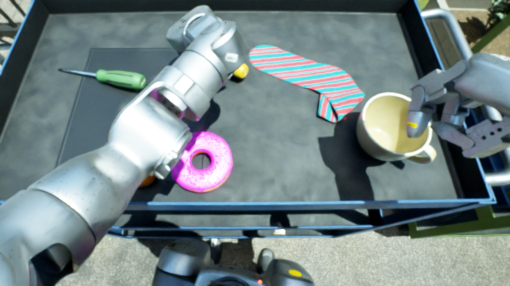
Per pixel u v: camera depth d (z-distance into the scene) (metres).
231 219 0.758
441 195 0.444
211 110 0.509
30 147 0.478
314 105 0.514
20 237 0.147
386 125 0.479
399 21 0.608
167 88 0.271
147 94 0.259
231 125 0.496
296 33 0.589
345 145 0.481
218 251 1.133
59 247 0.168
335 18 0.609
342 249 1.161
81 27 0.598
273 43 0.577
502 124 0.231
